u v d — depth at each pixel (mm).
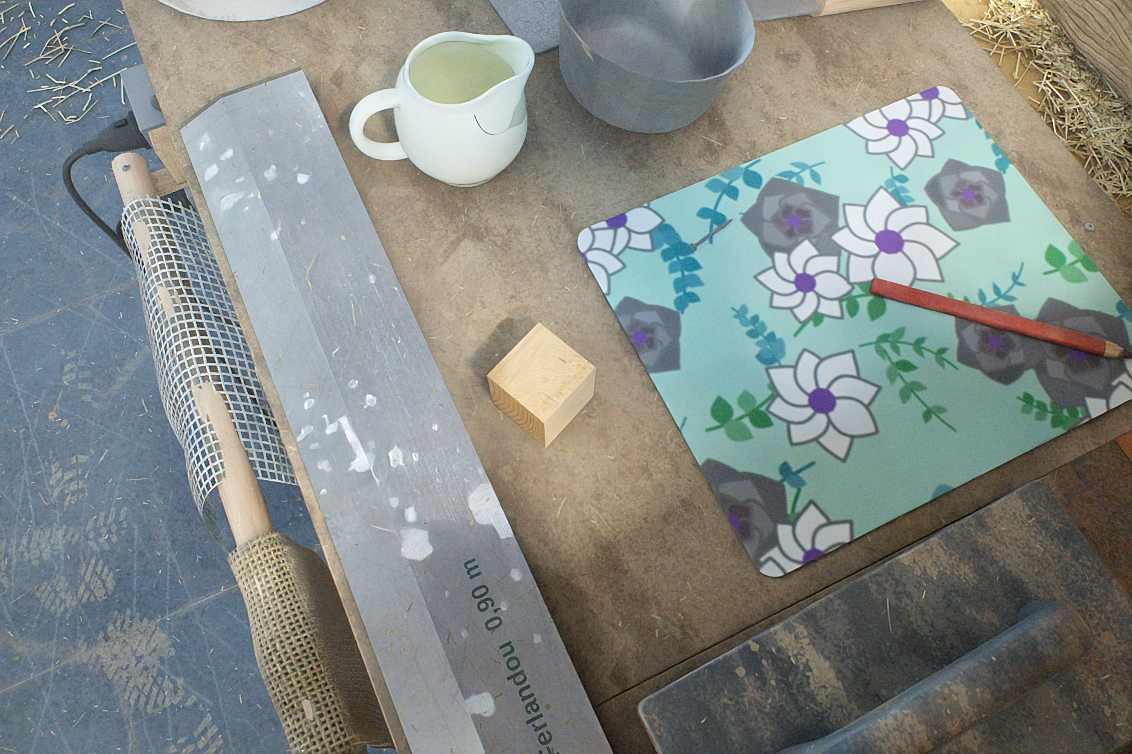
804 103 648
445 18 678
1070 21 1662
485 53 584
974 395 556
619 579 511
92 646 1304
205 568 1350
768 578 512
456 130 545
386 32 672
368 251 576
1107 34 1596
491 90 541
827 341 570
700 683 468
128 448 1424
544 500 529
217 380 616
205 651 1302
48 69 1728
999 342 571
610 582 511
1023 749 456
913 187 617
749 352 566
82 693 1278
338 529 517
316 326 554
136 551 1359
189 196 976
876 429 546
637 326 573
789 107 647
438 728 470
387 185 617
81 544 1363
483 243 599
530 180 620
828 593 509
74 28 1770
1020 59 1756
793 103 648
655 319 575
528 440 544
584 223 606
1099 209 614
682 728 459
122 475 1407
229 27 673
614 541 520
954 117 642
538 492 531
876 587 488
